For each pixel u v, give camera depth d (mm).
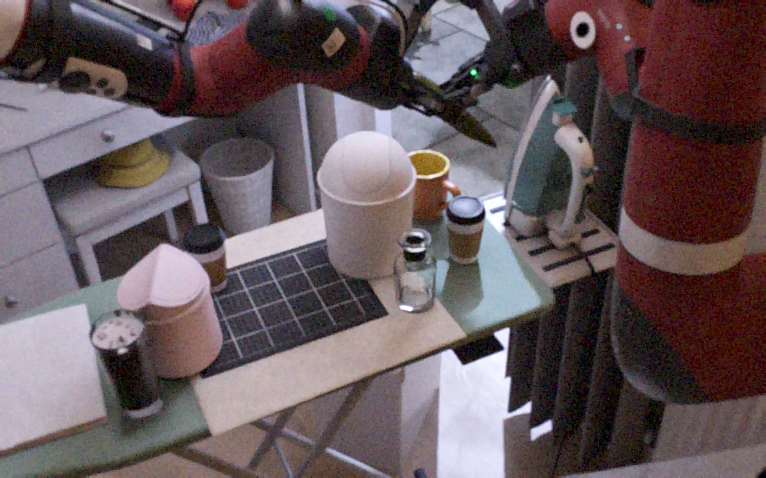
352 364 1238
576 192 1367
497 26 1098
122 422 1168
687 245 676
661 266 696
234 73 915
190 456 1313
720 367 735
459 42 4018
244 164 2963
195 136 2991
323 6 893
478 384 2362
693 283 694
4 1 716
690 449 1806
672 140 640
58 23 757
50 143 2128
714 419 1708
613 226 1719
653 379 761
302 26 870
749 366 739
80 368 1231
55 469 1110
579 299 1788
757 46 583
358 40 930
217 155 2910
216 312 1330
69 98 2205
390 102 1031
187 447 1309
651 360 749
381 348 1260
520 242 1488
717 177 640
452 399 2324
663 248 687
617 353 792
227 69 916
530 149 1415
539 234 1504
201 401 1192
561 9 1037
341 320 1306
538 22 1054
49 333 1288
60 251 2298
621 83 971
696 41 598
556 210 1483
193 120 2953
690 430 1775
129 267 2814
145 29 871
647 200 679
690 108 620
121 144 2261
